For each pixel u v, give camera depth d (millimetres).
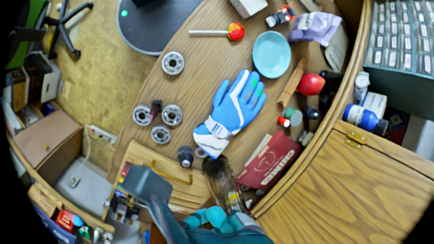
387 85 194
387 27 191
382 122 147
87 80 680
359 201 100
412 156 60
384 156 106
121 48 745
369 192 96
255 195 468
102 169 811
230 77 330
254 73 330
